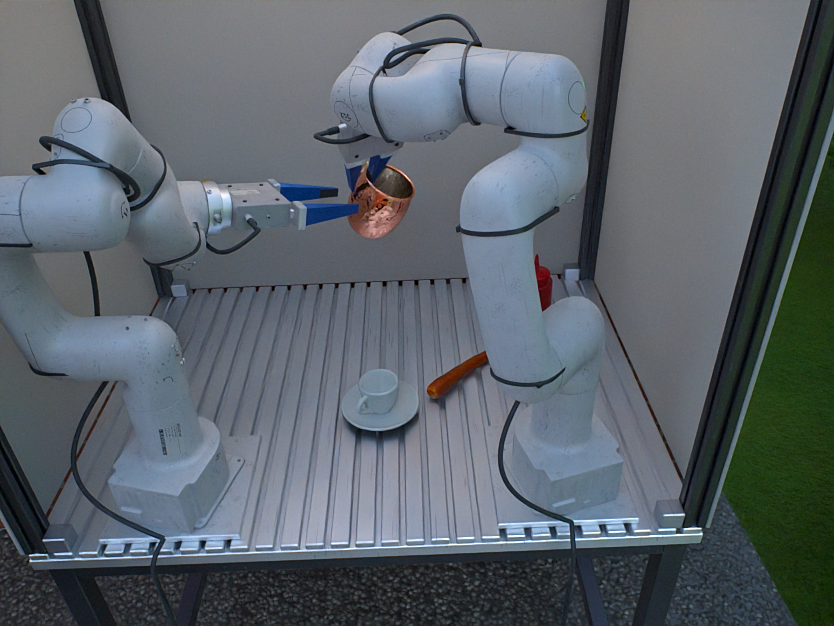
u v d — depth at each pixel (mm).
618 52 1164
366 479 994
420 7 1145
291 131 1258
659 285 1039
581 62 1201
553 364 750
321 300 1389
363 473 1004
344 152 970
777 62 682
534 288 704
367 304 1393
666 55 973
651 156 1051
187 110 1232
